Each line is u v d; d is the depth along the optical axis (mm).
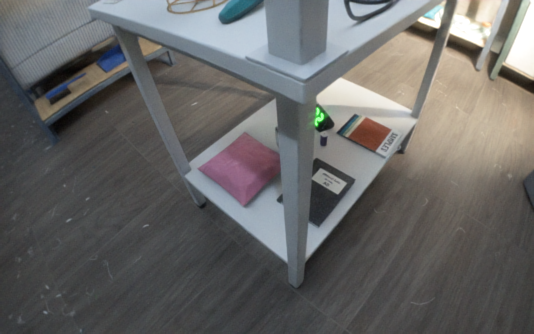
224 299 874
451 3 672
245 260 956
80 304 853
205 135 1347
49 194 1175
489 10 1686
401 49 1815
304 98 235
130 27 381
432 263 901
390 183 1121
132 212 1095
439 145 1239
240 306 858
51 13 1148
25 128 1544
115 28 511
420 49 1822
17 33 1055
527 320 722
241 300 870
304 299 864
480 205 1026
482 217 992
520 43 1296
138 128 1418
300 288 887
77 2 1230
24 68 1195
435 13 1721
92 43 1470
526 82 1593
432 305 812
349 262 931
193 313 846
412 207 1046
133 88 1673
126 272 935
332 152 948
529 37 1231
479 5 1718
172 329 812
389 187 1110
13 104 1785
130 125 1440
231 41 277
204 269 940
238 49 264
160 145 1325
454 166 1157
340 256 947
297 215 482
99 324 812
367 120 1023
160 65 1827
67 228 1054
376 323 798
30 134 1494
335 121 1043
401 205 1055
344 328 798
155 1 408
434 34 1996
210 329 813
